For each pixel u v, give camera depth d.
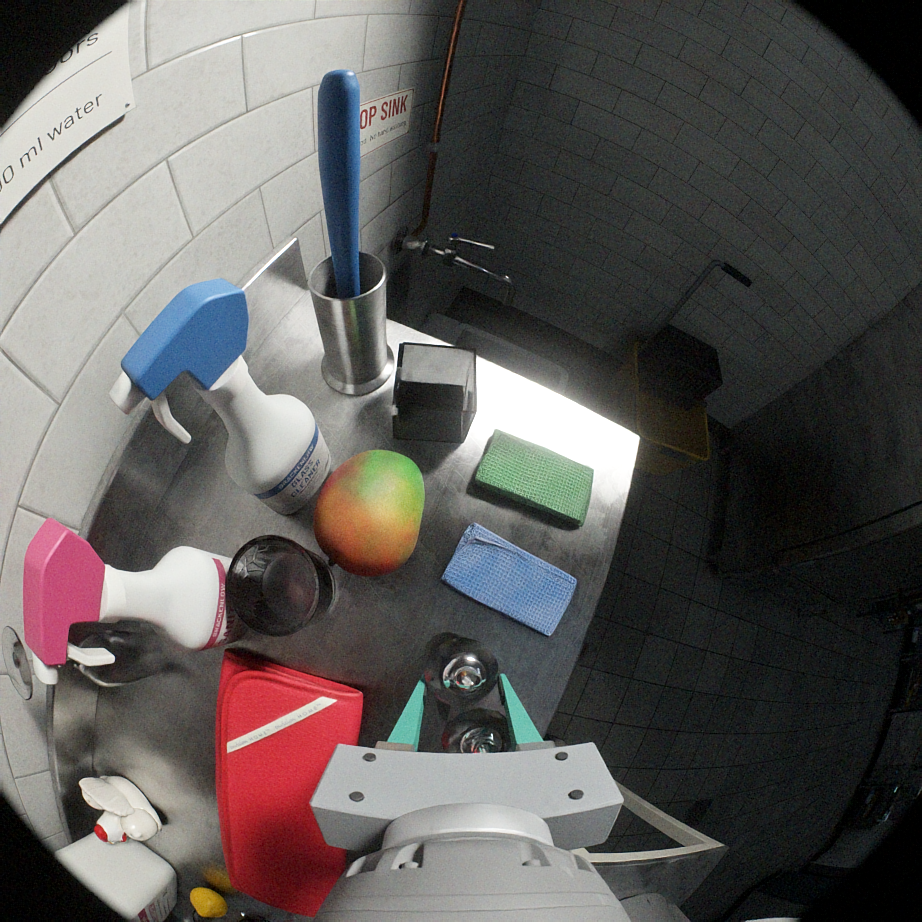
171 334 0.124
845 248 0.534
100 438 0.228
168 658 0.273
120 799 0.128
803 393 1.056
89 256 0.136
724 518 1.511
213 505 0.345
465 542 0.371
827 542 0.744
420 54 0.305
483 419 0.432
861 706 1.186
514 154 0.918
